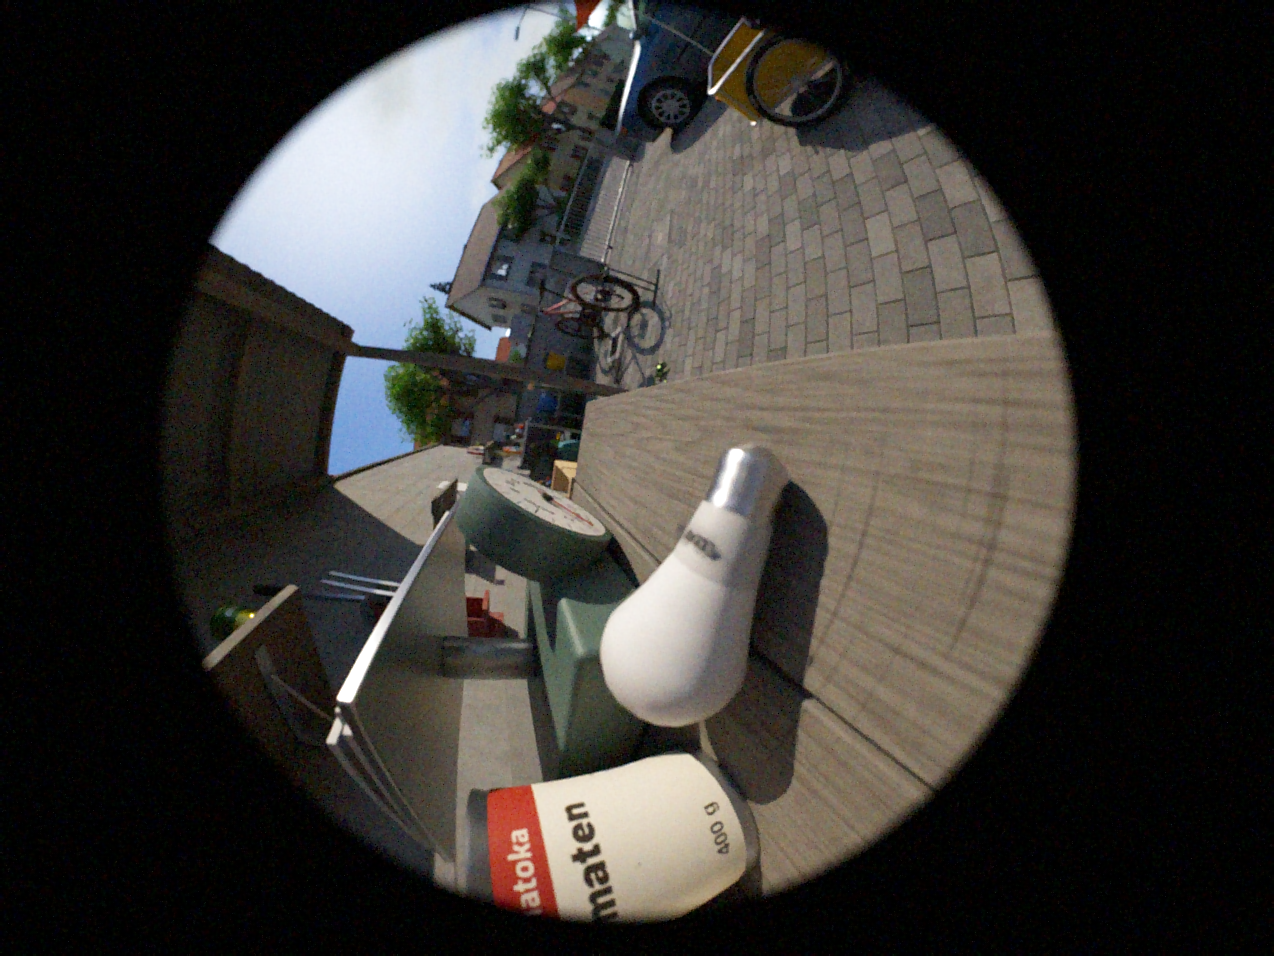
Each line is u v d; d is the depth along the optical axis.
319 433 1.115
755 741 0.067
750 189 1.097
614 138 3.830
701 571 0.075
